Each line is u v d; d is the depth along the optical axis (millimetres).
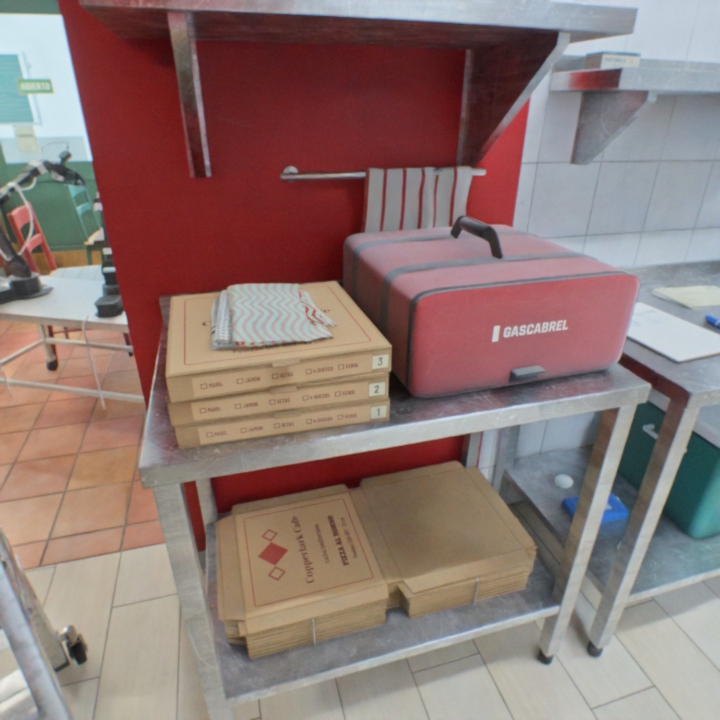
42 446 2172
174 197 1095
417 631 1150
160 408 841
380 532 1304
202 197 1111
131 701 1237
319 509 1376
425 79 1130
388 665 1326
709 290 1446
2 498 1880
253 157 1103
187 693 1257
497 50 1025
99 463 2072
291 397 746
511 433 1626
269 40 985
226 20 756
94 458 2101
